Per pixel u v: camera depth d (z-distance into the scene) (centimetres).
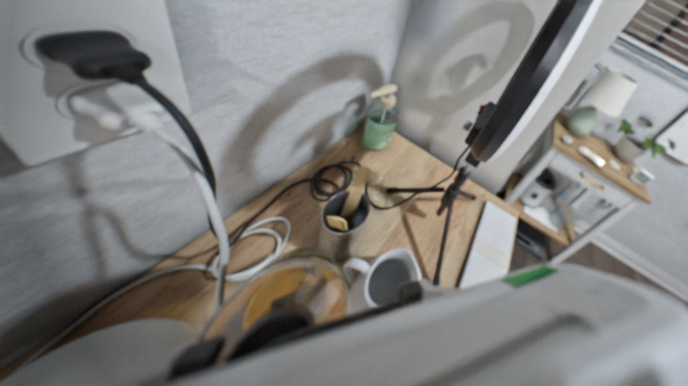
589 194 142.7
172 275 27.8
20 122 12.6
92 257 21.9
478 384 5.3
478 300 8.3
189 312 26.3
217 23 21.0
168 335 19.3
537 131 50.2
